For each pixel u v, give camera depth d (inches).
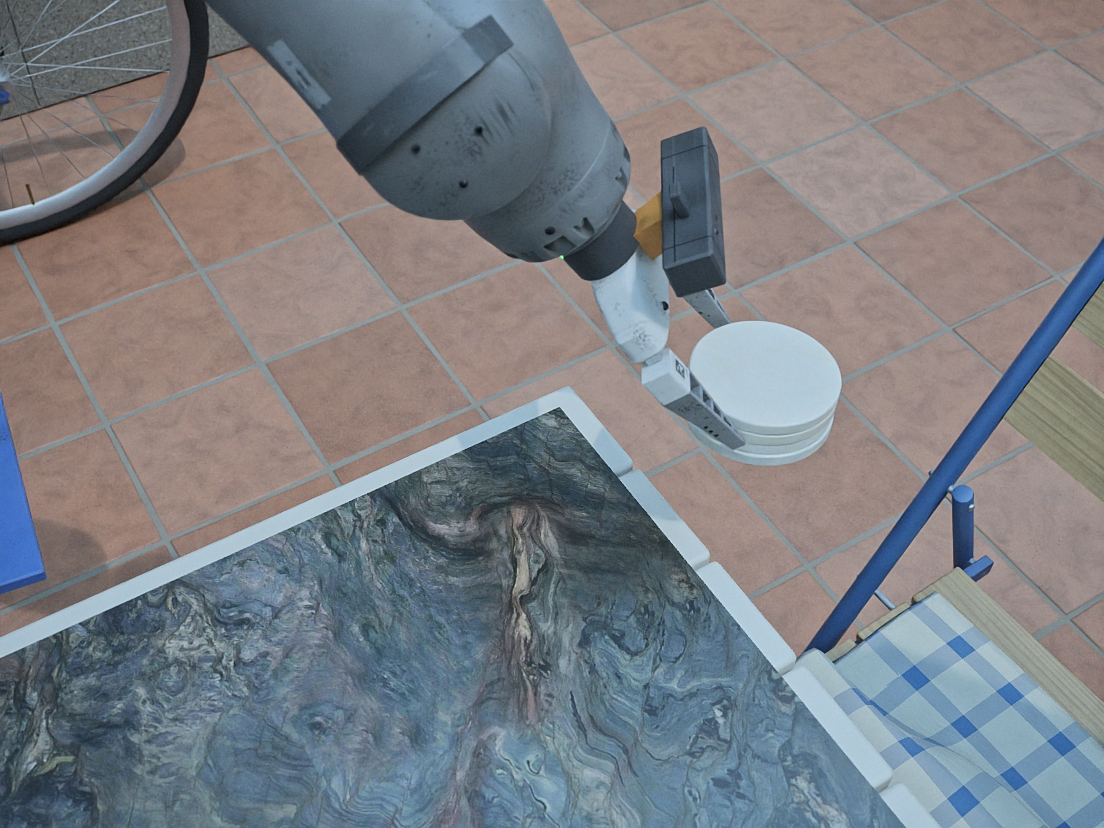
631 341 31.09
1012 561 72.92
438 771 33.24
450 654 35.47
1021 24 108.62
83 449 76.73
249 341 82.85
